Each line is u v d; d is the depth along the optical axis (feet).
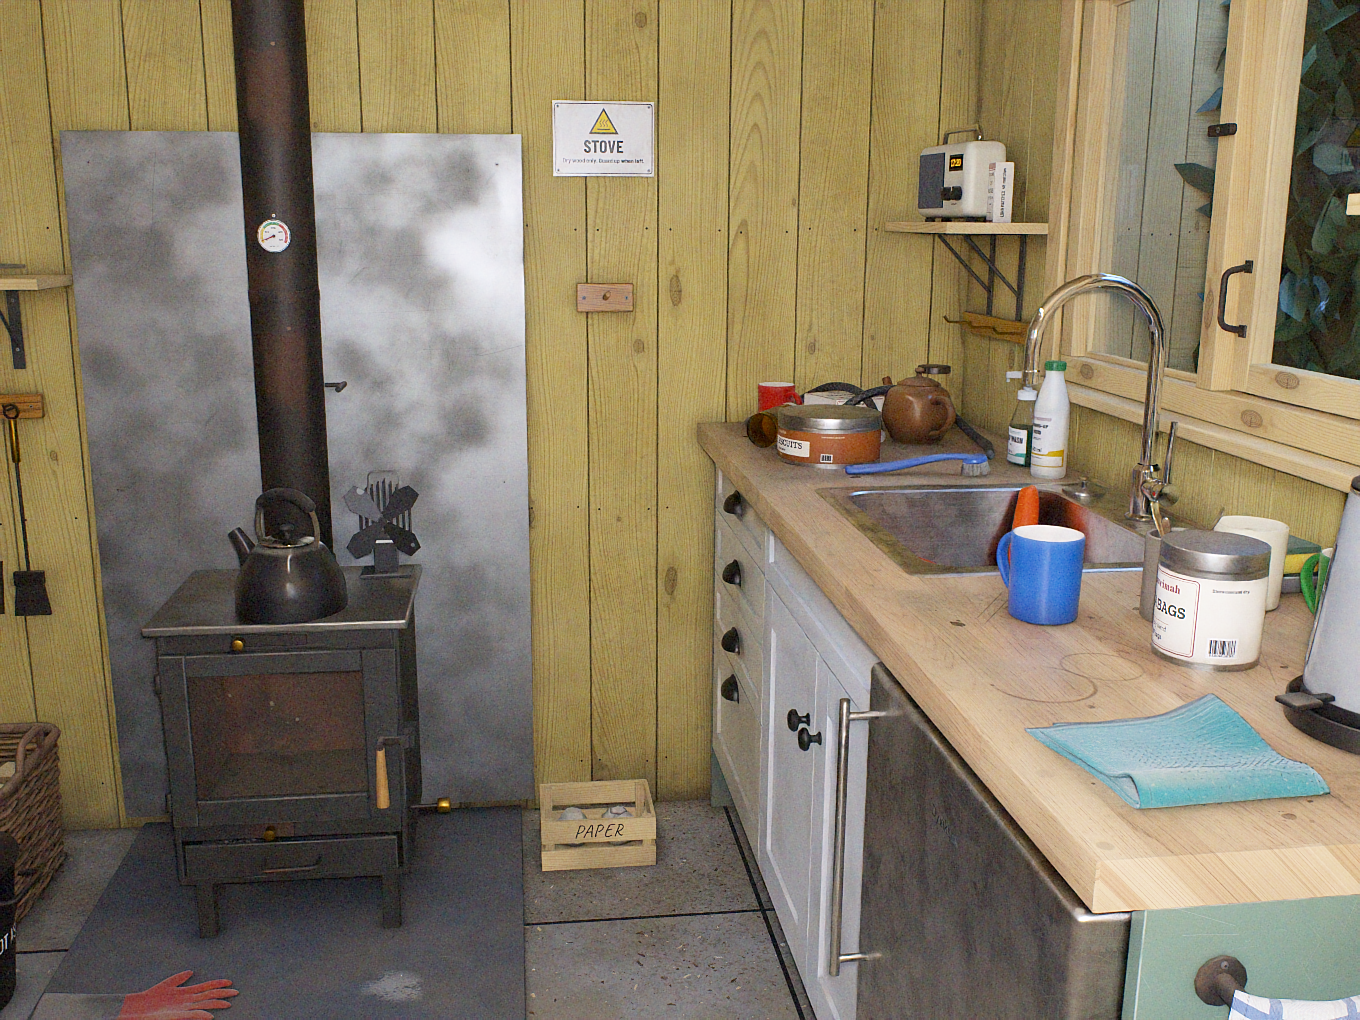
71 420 8.590
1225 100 5.800
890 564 5.347
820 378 9.177
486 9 8.343
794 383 9.169
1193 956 2.953
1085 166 7.264
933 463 7.595
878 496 6.770
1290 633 4.466
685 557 9.349
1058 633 4.458
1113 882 2.880
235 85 8.254
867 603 4.799
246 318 8.483
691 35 8.541
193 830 7.558
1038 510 6.784
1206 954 2.956
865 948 4.848
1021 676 4.033
